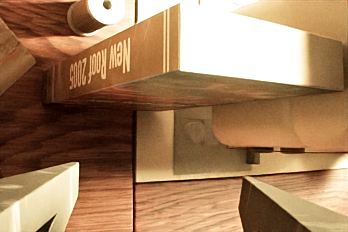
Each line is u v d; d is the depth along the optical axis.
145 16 0.374
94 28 0.320
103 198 0.345
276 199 0.095
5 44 0.217
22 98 0.310
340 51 0.214
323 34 0.234
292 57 0.193
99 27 0.318
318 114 0.235
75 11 0.321
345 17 0.222
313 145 0.249
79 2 0.319
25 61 0.223
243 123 0.285
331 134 0.232
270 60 0.185
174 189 0.386
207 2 0.414
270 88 0.208
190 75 0.170
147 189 0.370
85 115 0.339
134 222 0.362
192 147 0.398
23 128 0.309
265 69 0.183
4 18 0.304
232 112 0.295
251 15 0.283
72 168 0.110
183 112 0.393
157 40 0.173
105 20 0.305
